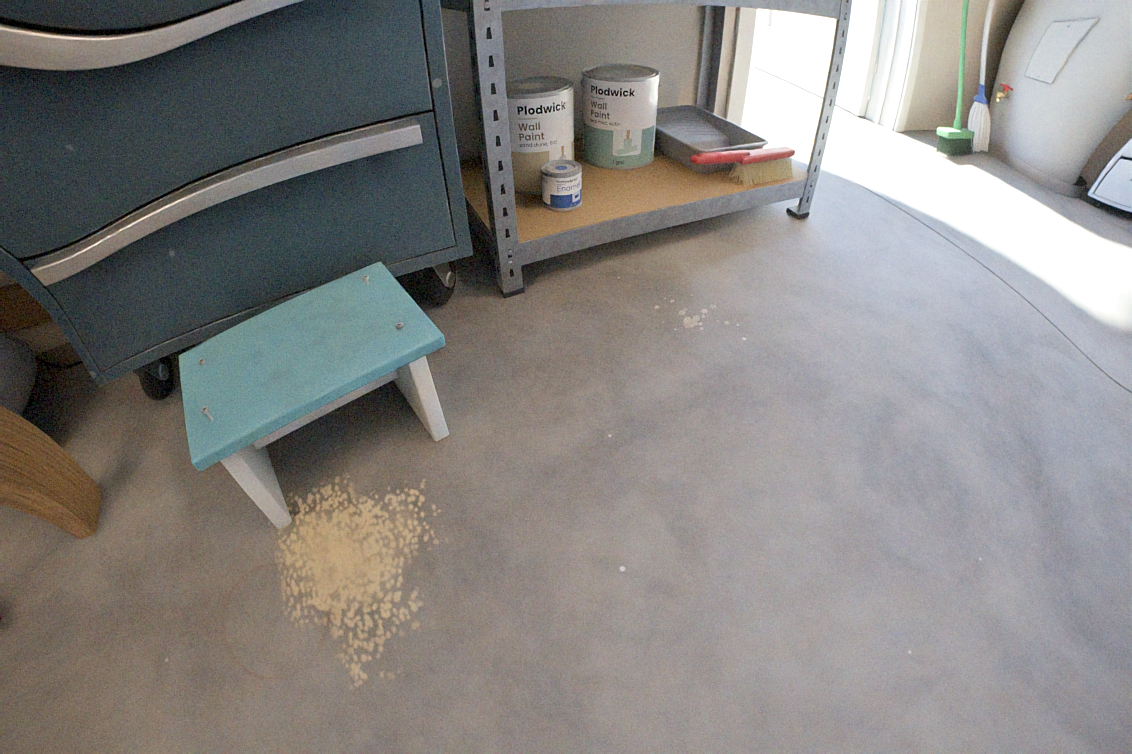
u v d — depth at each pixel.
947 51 1.519
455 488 0.594
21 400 0.542
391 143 0.547
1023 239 1.110
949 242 1.047
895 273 0.935
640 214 0.884
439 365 0.748
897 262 0.966
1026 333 0.804
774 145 1.439
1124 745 0.332
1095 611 0.408
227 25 0.362
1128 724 0.341
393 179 0.608
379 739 0.382
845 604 0.477
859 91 1.709
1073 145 1.379
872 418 0.664
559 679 0.437
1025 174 1.559
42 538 0.477
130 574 0.461
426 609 0.485
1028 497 0.542
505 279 0.841
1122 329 0.826
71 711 0.349
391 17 0.477
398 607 0.485
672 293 0.874
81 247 0.409
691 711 0.411
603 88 0.912
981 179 1.418
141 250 0.482
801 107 1.798
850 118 1.748
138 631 0.409
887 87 1.615
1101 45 1.189
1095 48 1.197
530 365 0.747
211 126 0.450
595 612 0.487
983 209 1.221
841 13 0.758
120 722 0.342
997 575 0.469
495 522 0.562
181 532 0.523
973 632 0.424
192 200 0.464
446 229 0.690
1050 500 0.531
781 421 0.665
